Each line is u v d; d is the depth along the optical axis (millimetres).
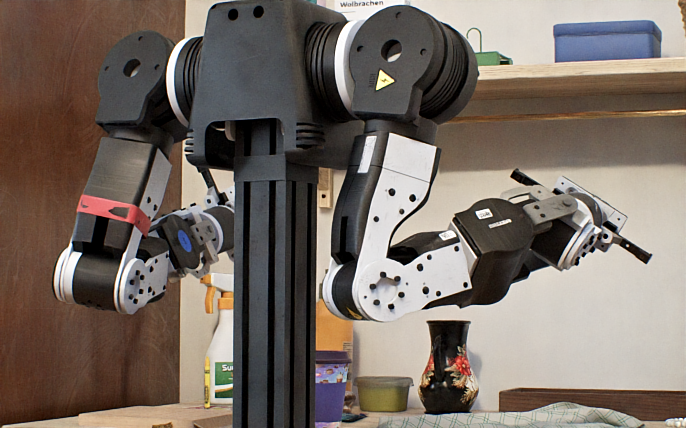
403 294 1295
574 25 2161
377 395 2289
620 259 2281
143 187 1437
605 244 1522
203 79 1407
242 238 1409
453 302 1325
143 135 1459
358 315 1303
